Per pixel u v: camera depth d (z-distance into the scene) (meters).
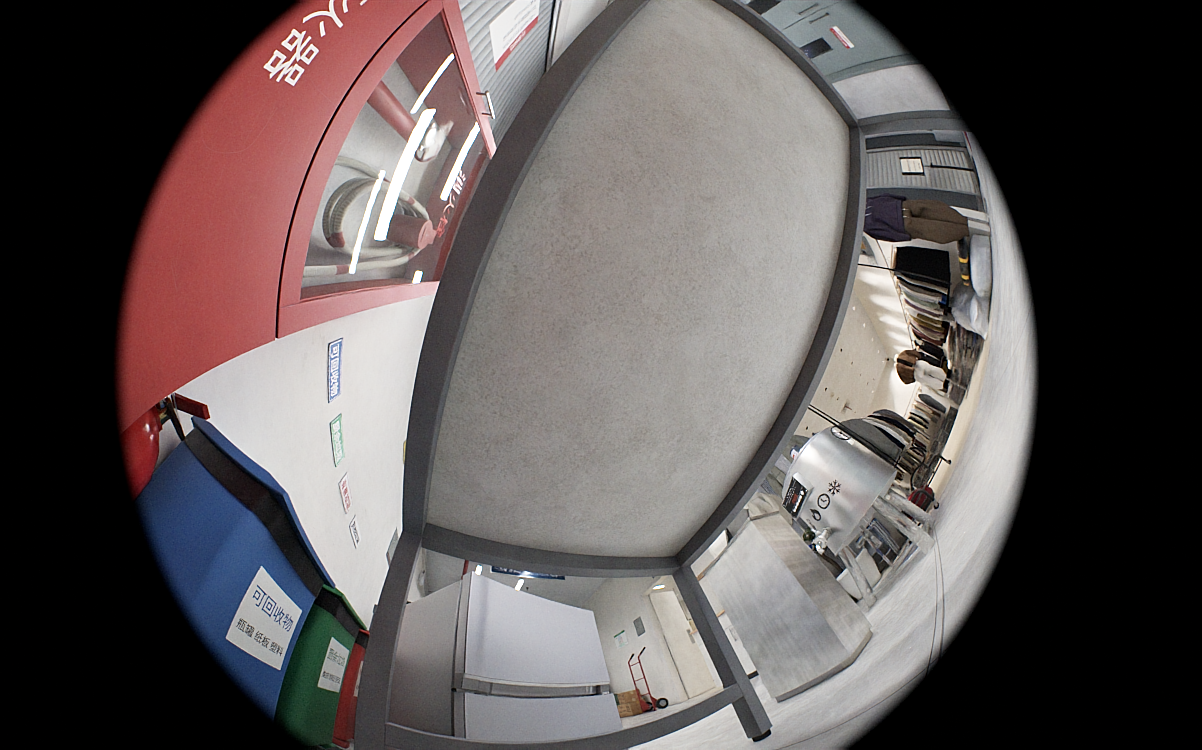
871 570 0.805
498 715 0.252
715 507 0.662
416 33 0.136
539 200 0.354
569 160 0.337
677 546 0.702
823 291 0.486
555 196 0.356
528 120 0.267
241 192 0.078
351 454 0.969
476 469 0.491
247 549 0.099
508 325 0.412
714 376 0.504
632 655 2.675
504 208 0.312
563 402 0.470
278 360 0.424
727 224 0.404
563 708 0.352
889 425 1.224
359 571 1.002
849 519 0.729
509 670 0.407
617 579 4.233
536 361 0.438
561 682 0.448
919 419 2.603
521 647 0.504
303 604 0.171
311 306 0.313
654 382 0.485
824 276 0.473
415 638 0.497
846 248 0.431
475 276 0.335
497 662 0.412
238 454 0.171
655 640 2.636
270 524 0.159
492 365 0.429
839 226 0.431
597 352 0.449
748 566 0.720
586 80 0.281
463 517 0.531
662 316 0.445
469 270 0.331
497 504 0.528
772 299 0.469
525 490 0.525
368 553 1.175
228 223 0.080
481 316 0.400
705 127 0.331
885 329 3.183
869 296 2.810
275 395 0.427
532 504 0.541
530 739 0.209
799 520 1.966
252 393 0.329
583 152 0.335
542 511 0.553
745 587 0.684
